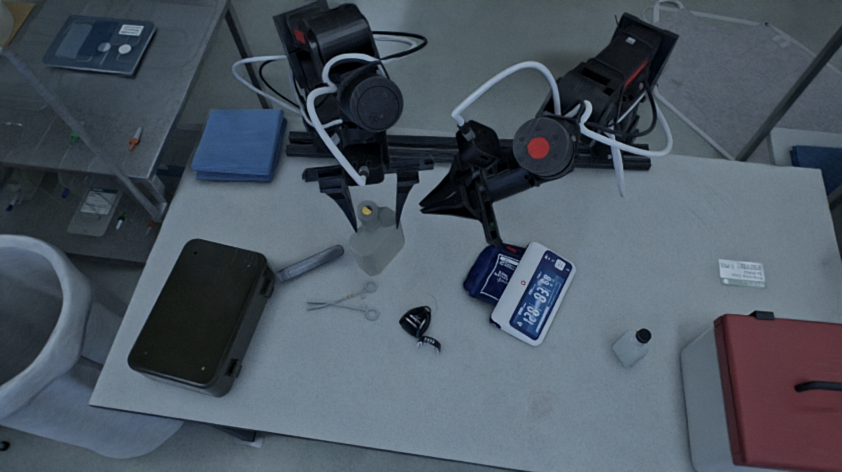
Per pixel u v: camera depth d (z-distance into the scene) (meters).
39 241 1.155
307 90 0.992
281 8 2.603
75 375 1.154
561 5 2.569
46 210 1.762
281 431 1.004
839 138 1.591
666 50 0.818
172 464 1.682
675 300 1.102
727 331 0.876
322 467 1.668
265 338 1.085
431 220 1.200
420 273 1.142
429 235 1.183
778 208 1.194
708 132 2.209
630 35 0.788
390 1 2.608
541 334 1.063
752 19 2.499
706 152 2.168
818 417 0.811
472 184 0.724
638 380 1.031
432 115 2.285
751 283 1.114
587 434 0.989
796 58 2.382
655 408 1.007
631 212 1.198
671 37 0.805
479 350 1.065
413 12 2.570
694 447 0.954
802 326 0.874
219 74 2.418
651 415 1.002
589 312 1.095
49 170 1.190
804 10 2.518
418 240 1.178
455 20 2.539
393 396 1.028
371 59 0.626
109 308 1.288
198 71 1.312
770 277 1.121
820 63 1.371
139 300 1.129
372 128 0.638
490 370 1.046
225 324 1.016
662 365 1.043
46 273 1.291
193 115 2.314
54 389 1.144
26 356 1.428
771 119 1.563
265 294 1.084
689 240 1.163
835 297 1.098
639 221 1.187
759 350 0.858
